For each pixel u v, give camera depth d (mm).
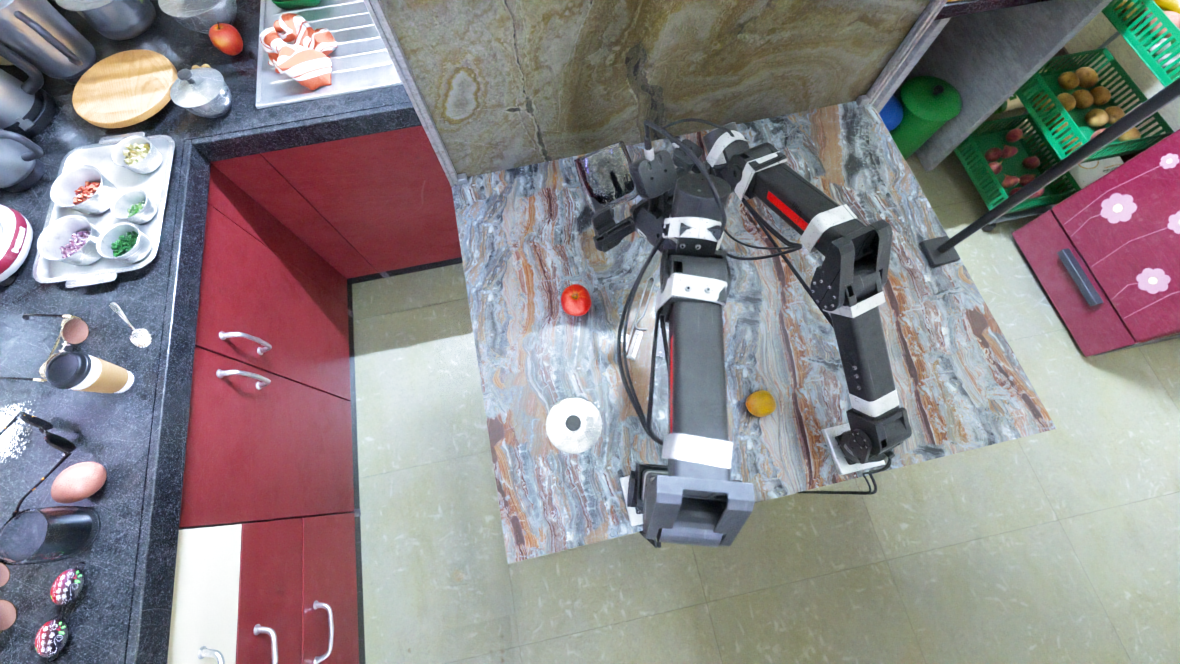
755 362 917
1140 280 1469
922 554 1501
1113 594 1453
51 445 796
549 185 1069
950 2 1175
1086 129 1590
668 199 649
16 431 849
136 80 1083
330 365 1531
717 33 868
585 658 1422
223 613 925
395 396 1710
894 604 1455
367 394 1714
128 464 825
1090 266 1598
